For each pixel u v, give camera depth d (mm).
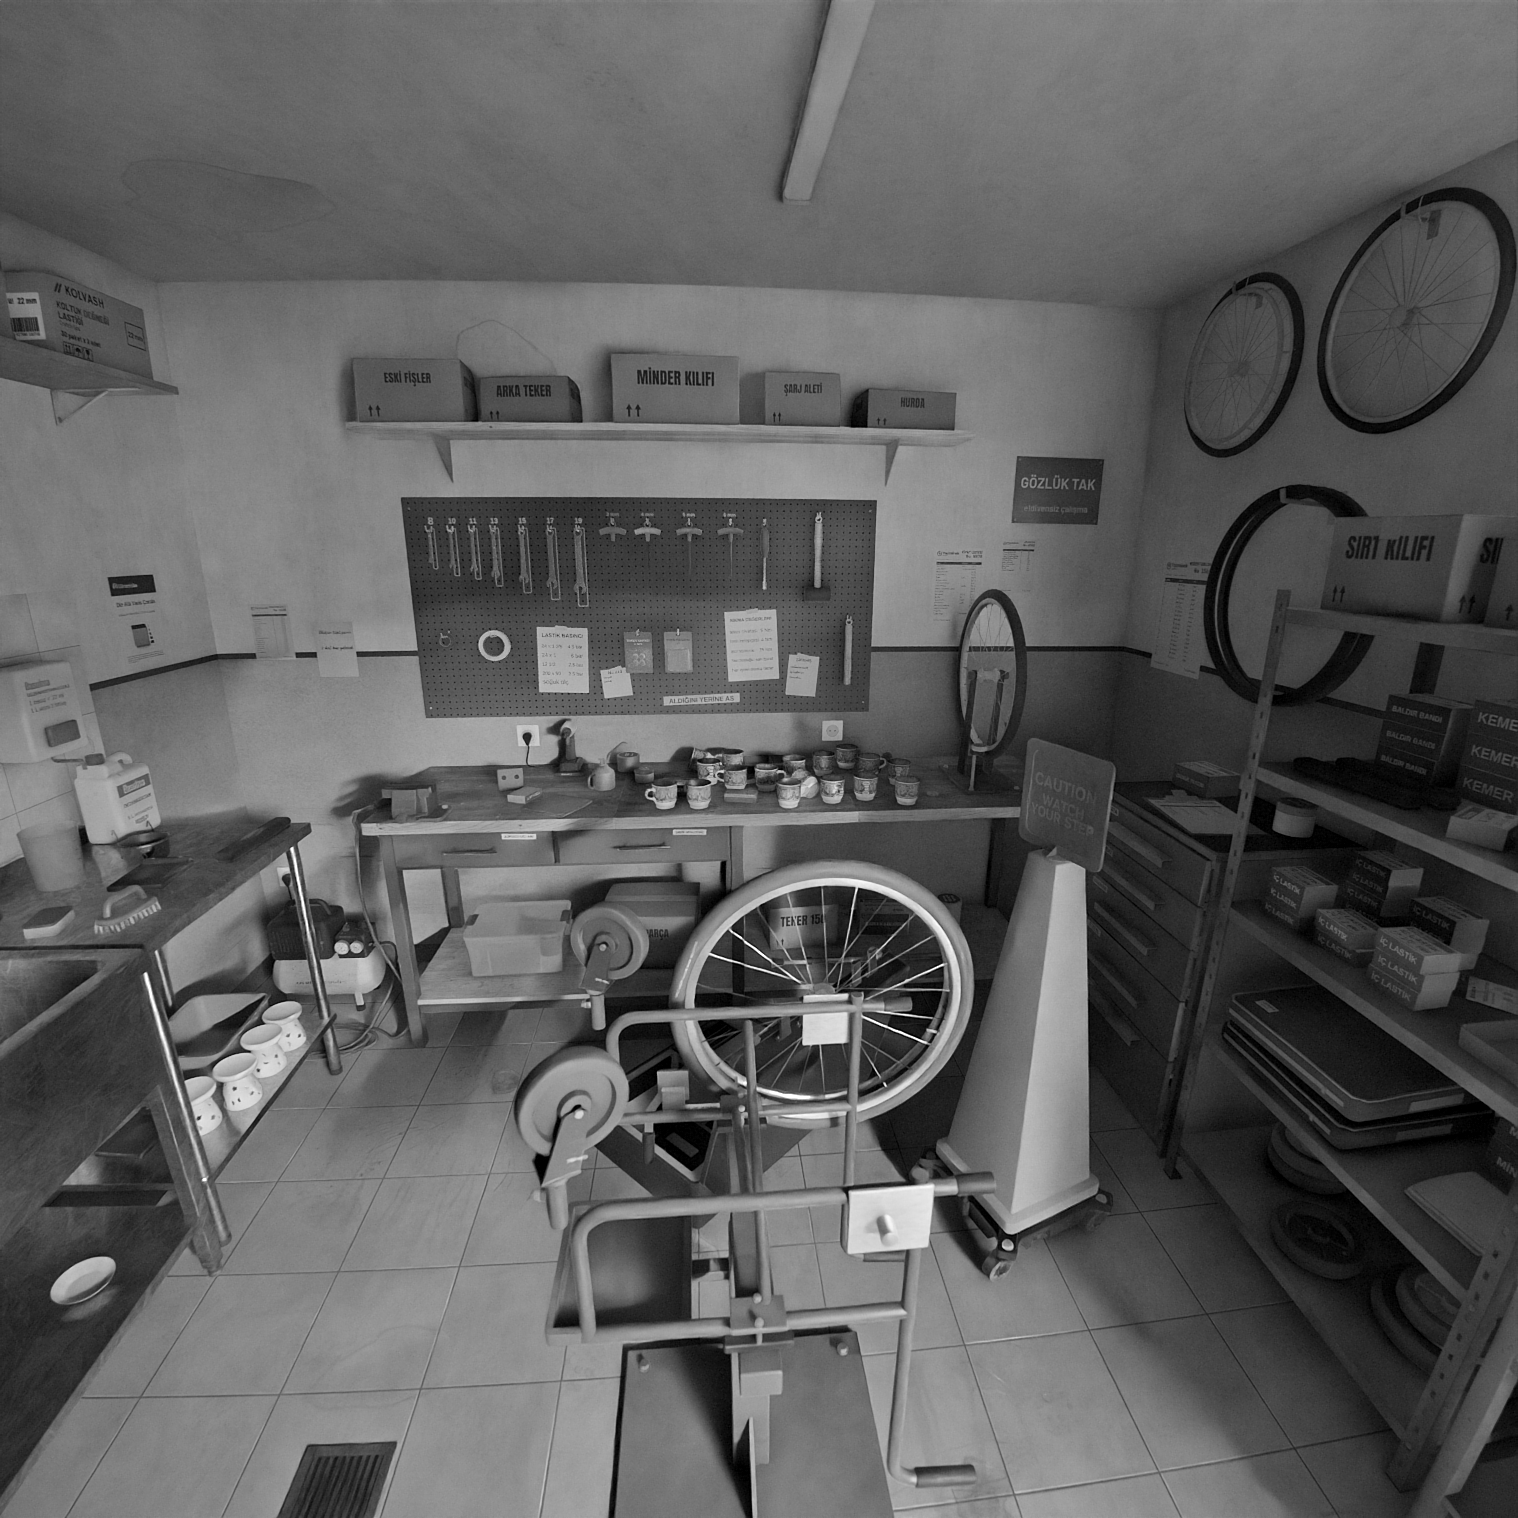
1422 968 1391
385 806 2503
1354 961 1565
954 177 1787
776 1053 1701
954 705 3104
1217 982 2004
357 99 1439
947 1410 1510
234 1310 1681
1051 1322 1693
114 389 2016
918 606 2976
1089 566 2995
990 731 2838
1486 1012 1402
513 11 1201
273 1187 2034
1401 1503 1307
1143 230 2054
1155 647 2878
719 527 2798
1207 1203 2009
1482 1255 1286
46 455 1989
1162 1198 2029
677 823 2445
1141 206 1906
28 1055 1248
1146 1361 1598
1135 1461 1407
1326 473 2037
